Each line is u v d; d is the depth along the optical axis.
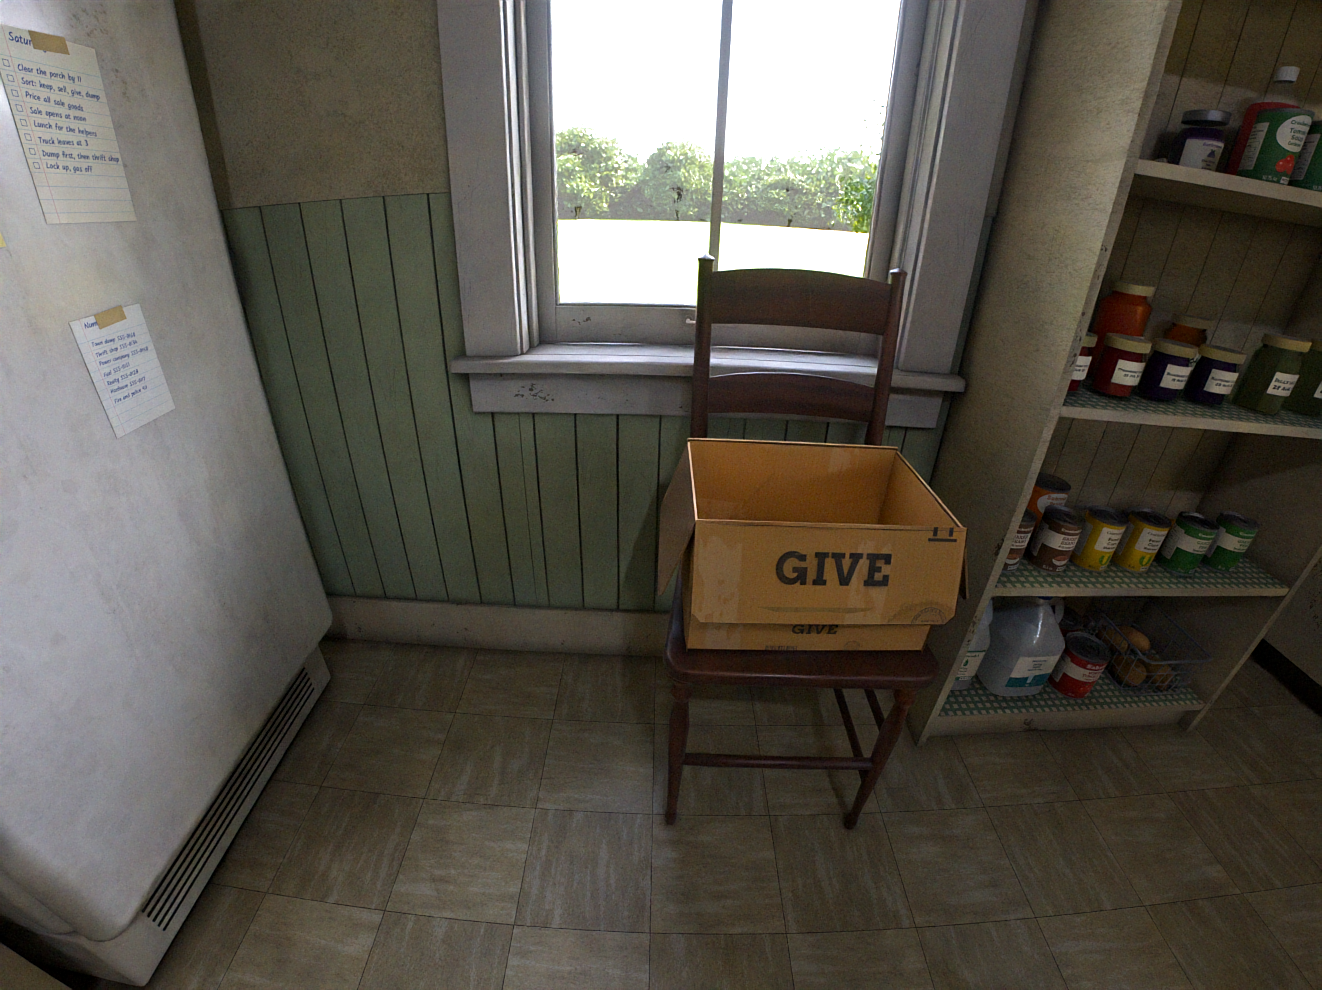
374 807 1.028
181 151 0.674
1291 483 0.954
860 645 0.802
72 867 0.544
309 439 1.167
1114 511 0.988
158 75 0.616
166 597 0.712
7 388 0.483
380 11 0.772
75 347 0.557
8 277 0.473
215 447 0.804
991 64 0.773
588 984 0.781
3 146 0.449
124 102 0.575
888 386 0.960
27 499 0.511
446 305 1.022
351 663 1.367
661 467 1.186
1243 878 0.865
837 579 0.714
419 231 0.952
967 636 1.013
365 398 1.118
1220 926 0.798
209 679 0.795
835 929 0.854
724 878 0.938
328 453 1.183
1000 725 1.191
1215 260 0.904
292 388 1.107
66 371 0.548
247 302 1.015
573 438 1.157
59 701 0.546
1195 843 0.935
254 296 1.009
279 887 0.872
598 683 1.350
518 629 1.400
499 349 1.045
